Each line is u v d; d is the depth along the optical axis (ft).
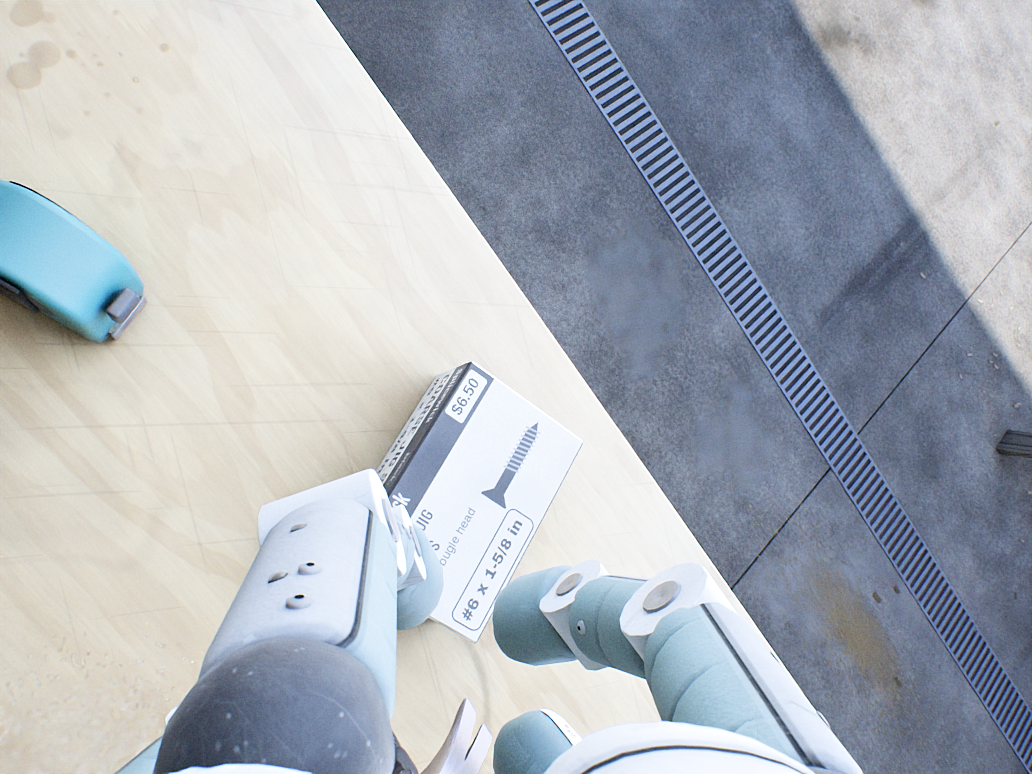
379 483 0.370
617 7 5.352
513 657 0.518
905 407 6.214
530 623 0.491
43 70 1.210
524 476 1.274
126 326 1.206
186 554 1.217
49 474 1.148
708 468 5.212
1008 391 6.876
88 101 1.233
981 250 6.954
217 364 1.273
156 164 1.267
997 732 6.230
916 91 6.804
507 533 1.247
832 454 5.765
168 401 1.232
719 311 5.430
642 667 0.388
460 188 4.618
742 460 5.357
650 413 5.049
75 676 1.132
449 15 4.731
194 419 1.247
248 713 0.174
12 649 1.103
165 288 1.251
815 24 6.293
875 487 5.924
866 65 6.530
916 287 6.467
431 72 4.626
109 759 1.139
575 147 5.039
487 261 1.524
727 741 0.174
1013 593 6.549
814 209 6.011
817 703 5.402
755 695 0.272
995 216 7.119
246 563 1.256
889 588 5.871
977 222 6.979
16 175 1.176
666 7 5.562
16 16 1.203
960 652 6.136
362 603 0.239
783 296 5.737
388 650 0.234
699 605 0.354
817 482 5.693
